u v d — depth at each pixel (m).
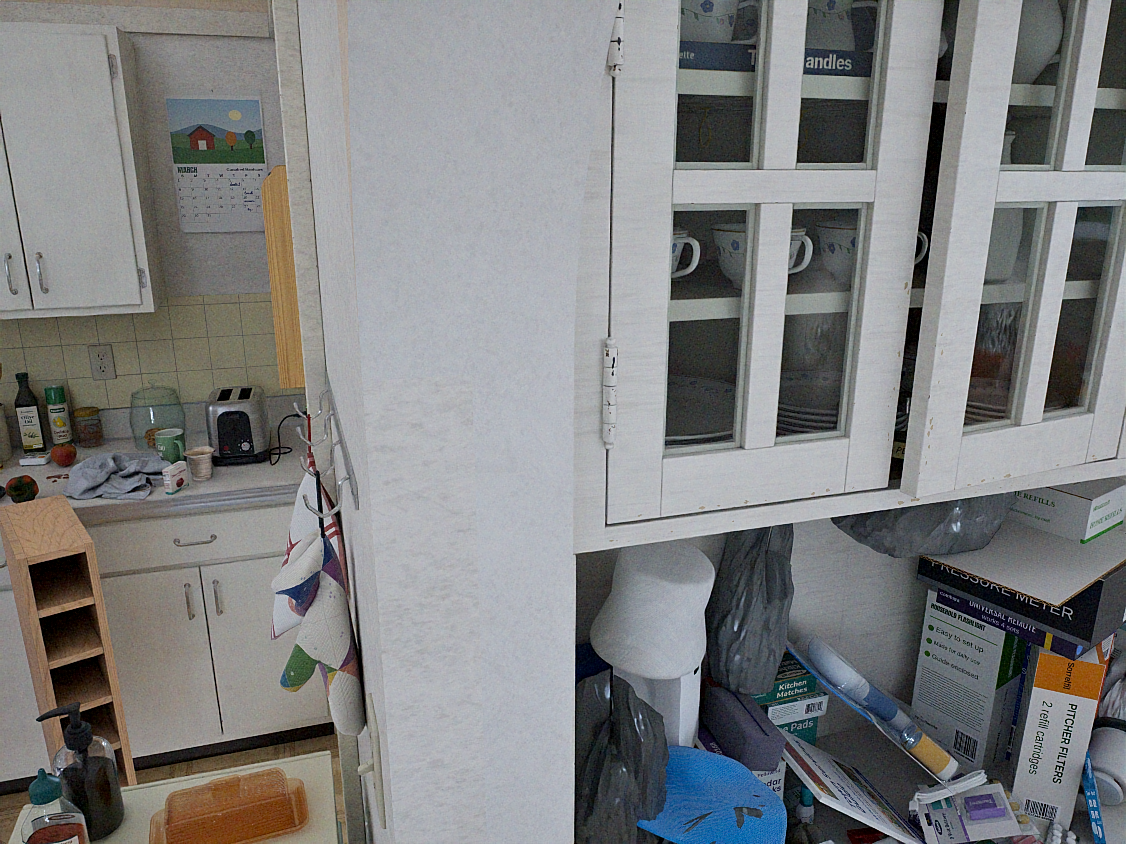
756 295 0.776
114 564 2.366
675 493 0.809
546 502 0.696
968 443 0.869
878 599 1.361
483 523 0.683
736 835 0.960
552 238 0.623
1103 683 1.339
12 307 2.367
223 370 2.889
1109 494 1.172
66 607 1.938
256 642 2.559
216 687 2.834
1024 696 1.245
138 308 2.479
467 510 0.676
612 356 0.737
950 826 1.152
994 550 1.142
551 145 0.582
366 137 0.543
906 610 1.387
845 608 1.344
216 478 2.490
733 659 1.162
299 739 2.790
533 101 0.557
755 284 0.774
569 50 0.539
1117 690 1.348
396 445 0.643
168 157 2.666
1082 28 0.785
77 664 2.168
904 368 1.151
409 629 0.689
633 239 0.724
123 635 2.429
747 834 0.964
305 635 0.950
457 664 0.712
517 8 0.509
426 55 0.517
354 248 0.582
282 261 2.289
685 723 1.072
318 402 1.210
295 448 2.750
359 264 0.589
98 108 2.299
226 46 2.630
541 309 0.645
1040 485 0.956
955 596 1.260
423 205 0.581
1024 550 1.142
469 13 0.504
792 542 1.199
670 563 1.048
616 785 0.907
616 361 0.741
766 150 0.740
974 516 1.098
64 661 1.962
